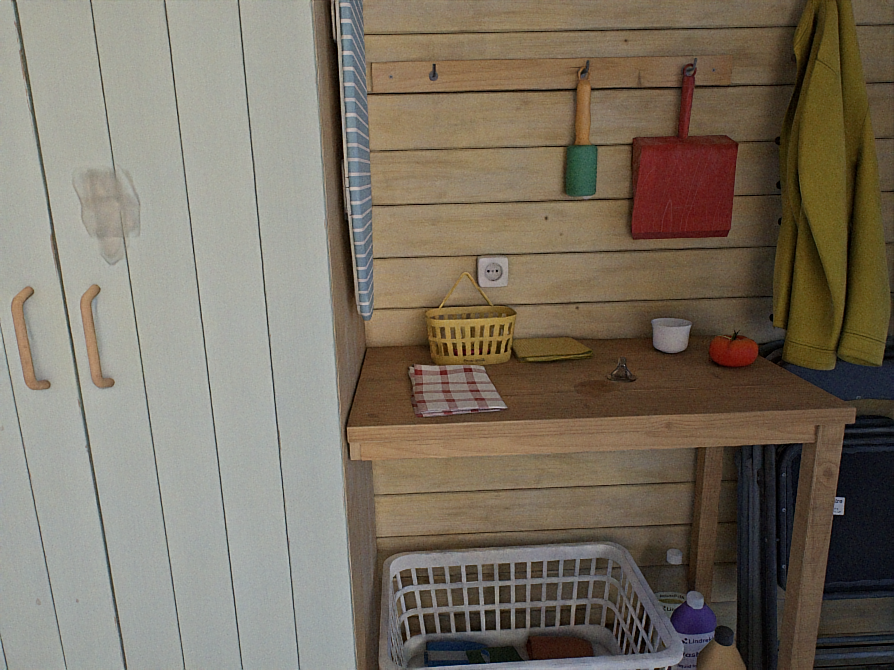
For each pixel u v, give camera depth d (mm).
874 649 1792
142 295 960
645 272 1531
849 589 1537
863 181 1306
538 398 1172
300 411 1013
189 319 972
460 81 1397
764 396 1153
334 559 1077
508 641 1654
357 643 1156
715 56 1405
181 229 940
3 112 893
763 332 1578
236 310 971
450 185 1466
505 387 1235
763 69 1433
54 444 1010
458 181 1464
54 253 941
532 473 1643
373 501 1618
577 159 1397
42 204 924
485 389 1210
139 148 911
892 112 1466
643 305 1550
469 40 1395
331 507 1054
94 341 934
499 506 1661
